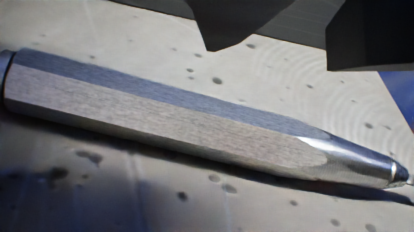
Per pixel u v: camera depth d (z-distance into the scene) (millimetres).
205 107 159
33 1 209
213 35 88
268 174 175
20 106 151
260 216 159
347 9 111
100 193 146
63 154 152
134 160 160
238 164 168
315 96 223
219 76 211
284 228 158
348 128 213
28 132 154
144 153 163
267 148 162
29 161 146
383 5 100
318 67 244
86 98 151
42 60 151
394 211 181
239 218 155
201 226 148
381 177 172
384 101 240
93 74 154
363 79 250
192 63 212
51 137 156
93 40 201
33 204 136
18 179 140
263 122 163
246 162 165
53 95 149
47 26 199
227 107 163
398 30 95
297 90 222
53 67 150
